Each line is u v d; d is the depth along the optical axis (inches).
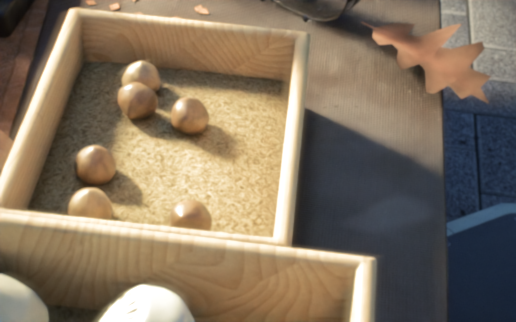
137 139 23.94
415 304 22.29
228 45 25.77
